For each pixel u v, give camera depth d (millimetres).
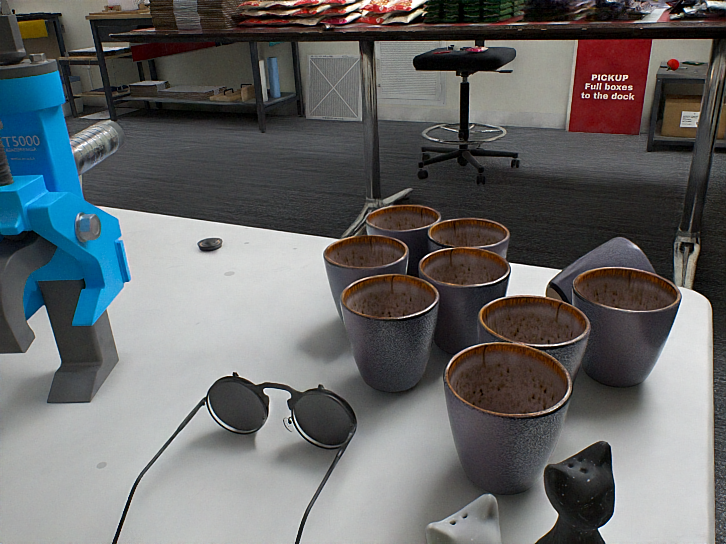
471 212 3071
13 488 483
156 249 899
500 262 607
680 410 524
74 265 557
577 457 330
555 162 3752
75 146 582
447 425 522
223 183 3720
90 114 5940
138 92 5481
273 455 501
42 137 510
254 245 894
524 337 545
